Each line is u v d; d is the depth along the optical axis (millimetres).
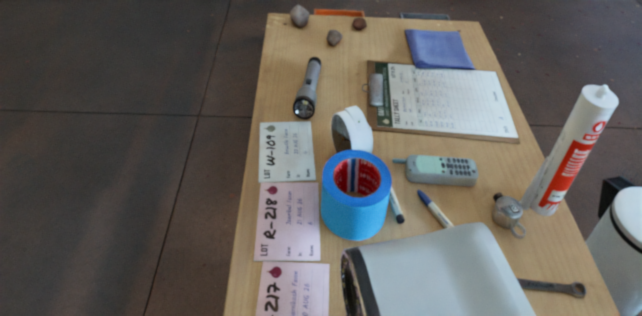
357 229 685
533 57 2817
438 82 992
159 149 2095
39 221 1789
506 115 927
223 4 3064
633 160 2219
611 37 3043
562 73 2712
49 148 2062
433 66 1024
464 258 416
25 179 1930
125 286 1619
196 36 2773
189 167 2029
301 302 625
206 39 2756
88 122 2194
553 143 2273
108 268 1664
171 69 2526
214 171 2020
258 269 659
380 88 950
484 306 385
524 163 841
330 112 912
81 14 2876
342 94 955
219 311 1574
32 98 2293
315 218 725
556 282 671
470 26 1183
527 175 820
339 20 1167
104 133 2148
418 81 991
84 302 1570
